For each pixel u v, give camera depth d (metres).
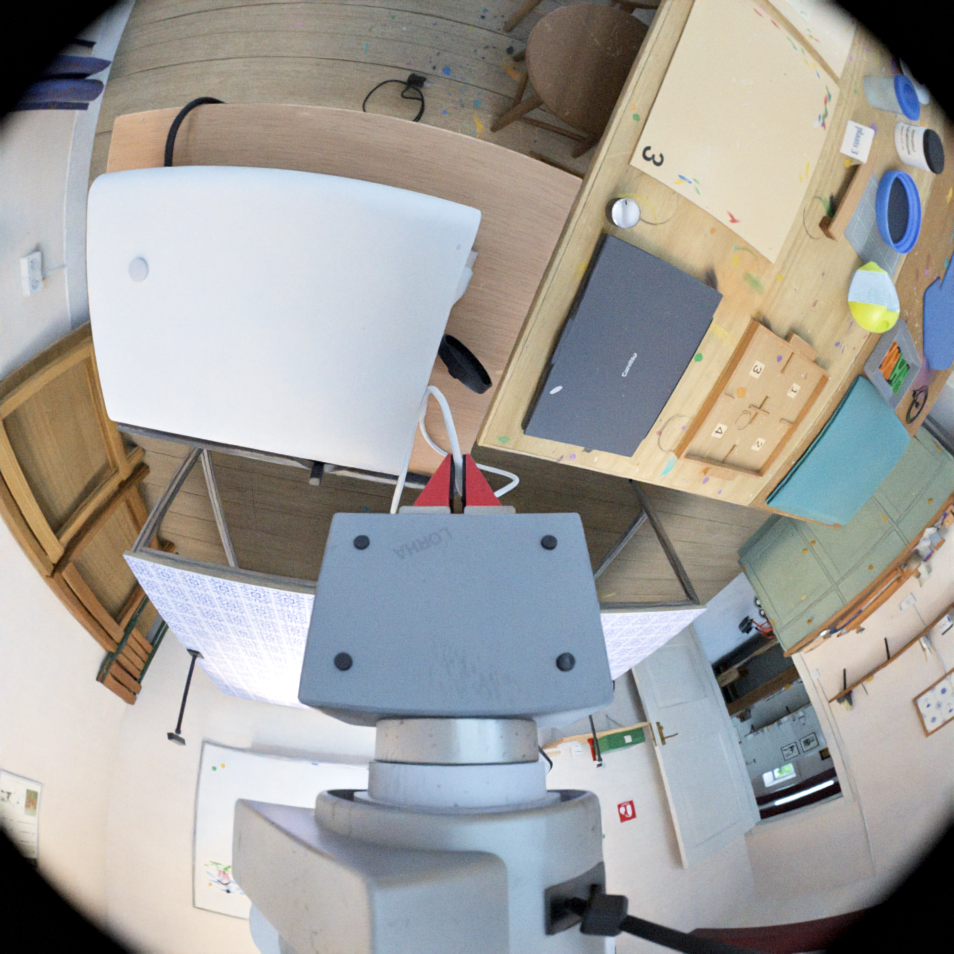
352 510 1.738
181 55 0.419
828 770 3.250
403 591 0.128
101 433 1.075
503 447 0.642
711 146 0.321
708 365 0.563
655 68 0.259
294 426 0.231
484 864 0.054
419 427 0.347
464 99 0.737
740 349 0.531
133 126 0.124
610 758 2.118
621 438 0.615
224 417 0.219
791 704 3.506
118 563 1.356
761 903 1.023
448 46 0.612
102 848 0.599
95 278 0.136
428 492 0.187
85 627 1.064
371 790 0.093
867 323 0.421
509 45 0.617
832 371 0.579
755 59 0.209
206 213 0.136
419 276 0.180
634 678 2.700
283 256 0.162
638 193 0.382
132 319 0.162
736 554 2.465
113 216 0.117
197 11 0.313
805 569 1.815
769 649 4.000
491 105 0.755
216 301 0.169
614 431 0.603
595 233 0.421
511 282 0.268
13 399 0.551
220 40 0.435
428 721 0.101
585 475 1.736
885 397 0.586
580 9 0.323
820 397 0.624
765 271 0.448
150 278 0.150
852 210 0.325
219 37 0.425
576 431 0.597
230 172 0.129
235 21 0.401
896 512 1.256
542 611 0.124
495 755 0.095
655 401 0.570
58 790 0.527
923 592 1.152
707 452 0.690
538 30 0.364
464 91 0.719
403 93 0.693
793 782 4.169
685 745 2.137
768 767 3.374
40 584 0.793
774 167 0.325
